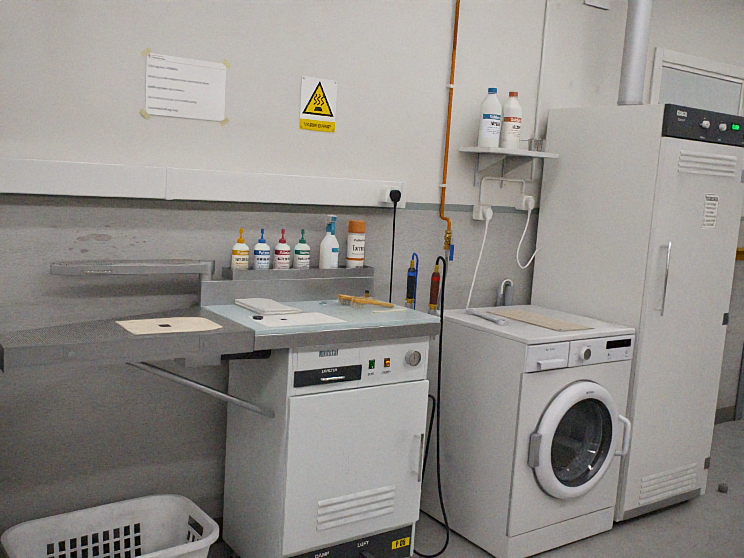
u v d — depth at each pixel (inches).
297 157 108.22
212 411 106.51
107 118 92.64
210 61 98.91
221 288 98.80
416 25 116.52
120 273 91.50
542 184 134.16
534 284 136.32
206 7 97.56
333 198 109.78
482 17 123.67
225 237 103.75
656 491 126.23
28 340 73.54
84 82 90.53
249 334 84.45
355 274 110.59
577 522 116.13
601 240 124.01
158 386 101.44
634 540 119.45
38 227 90.00
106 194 91.52
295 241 110.05
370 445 97.20
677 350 123.83
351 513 96.77
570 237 129.29
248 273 100.78
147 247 97.81
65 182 88.67
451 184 125.16
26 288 90.24
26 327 90.89
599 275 124.51
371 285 112.42
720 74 163.19
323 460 93.34
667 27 150.85
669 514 130.03
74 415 95.67
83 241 93.17
